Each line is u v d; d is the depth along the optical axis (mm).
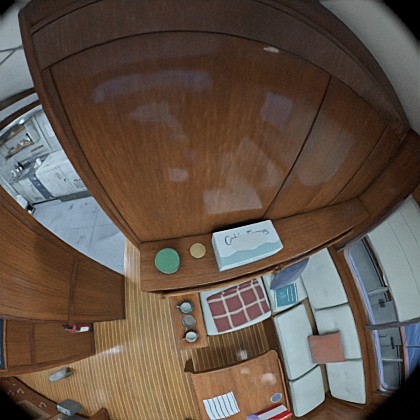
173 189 315
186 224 446
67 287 637
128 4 52
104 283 1123
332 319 698
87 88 122
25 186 1712
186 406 593
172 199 341
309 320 977
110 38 80
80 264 857
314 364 579
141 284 396
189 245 491
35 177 1695
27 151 1629
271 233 447
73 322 547
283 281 1034
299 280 1183
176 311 900
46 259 531
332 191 495
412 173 237
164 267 403
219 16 82
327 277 869
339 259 861
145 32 88
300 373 556
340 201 632
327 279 864
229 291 1156
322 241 491
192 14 78
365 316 452
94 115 155
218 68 143
